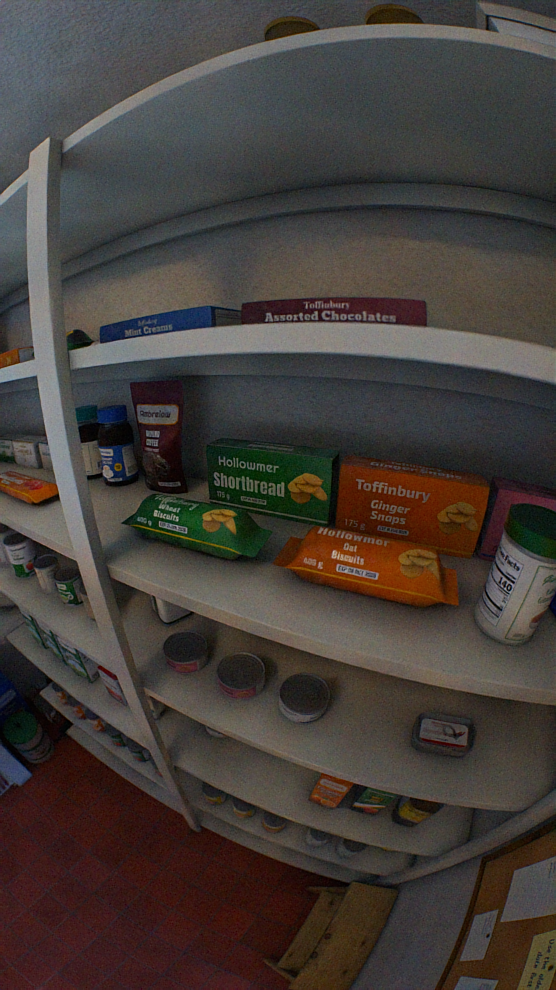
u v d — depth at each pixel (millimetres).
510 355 150
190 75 144
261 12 141
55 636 956
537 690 200
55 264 292
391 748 412
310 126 219
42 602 794
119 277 644
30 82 241
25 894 643
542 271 271
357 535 365
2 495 724
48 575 807
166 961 460
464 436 441
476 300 352
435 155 218
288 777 657
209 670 607
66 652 925
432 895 330
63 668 996
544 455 373
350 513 472
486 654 257
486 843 269
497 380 367
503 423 398
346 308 290
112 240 586
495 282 323
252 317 346
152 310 638
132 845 984
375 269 412
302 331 217
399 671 278
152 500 485
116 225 506
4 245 463
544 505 322
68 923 564
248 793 627
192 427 702
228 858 937
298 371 526
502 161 172
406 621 322
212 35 204
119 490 704
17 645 1075
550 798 194
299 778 650
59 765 1336
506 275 308
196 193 409
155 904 721
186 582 416
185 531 449
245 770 686
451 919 205
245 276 519
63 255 617
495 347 154
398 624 320
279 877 832
